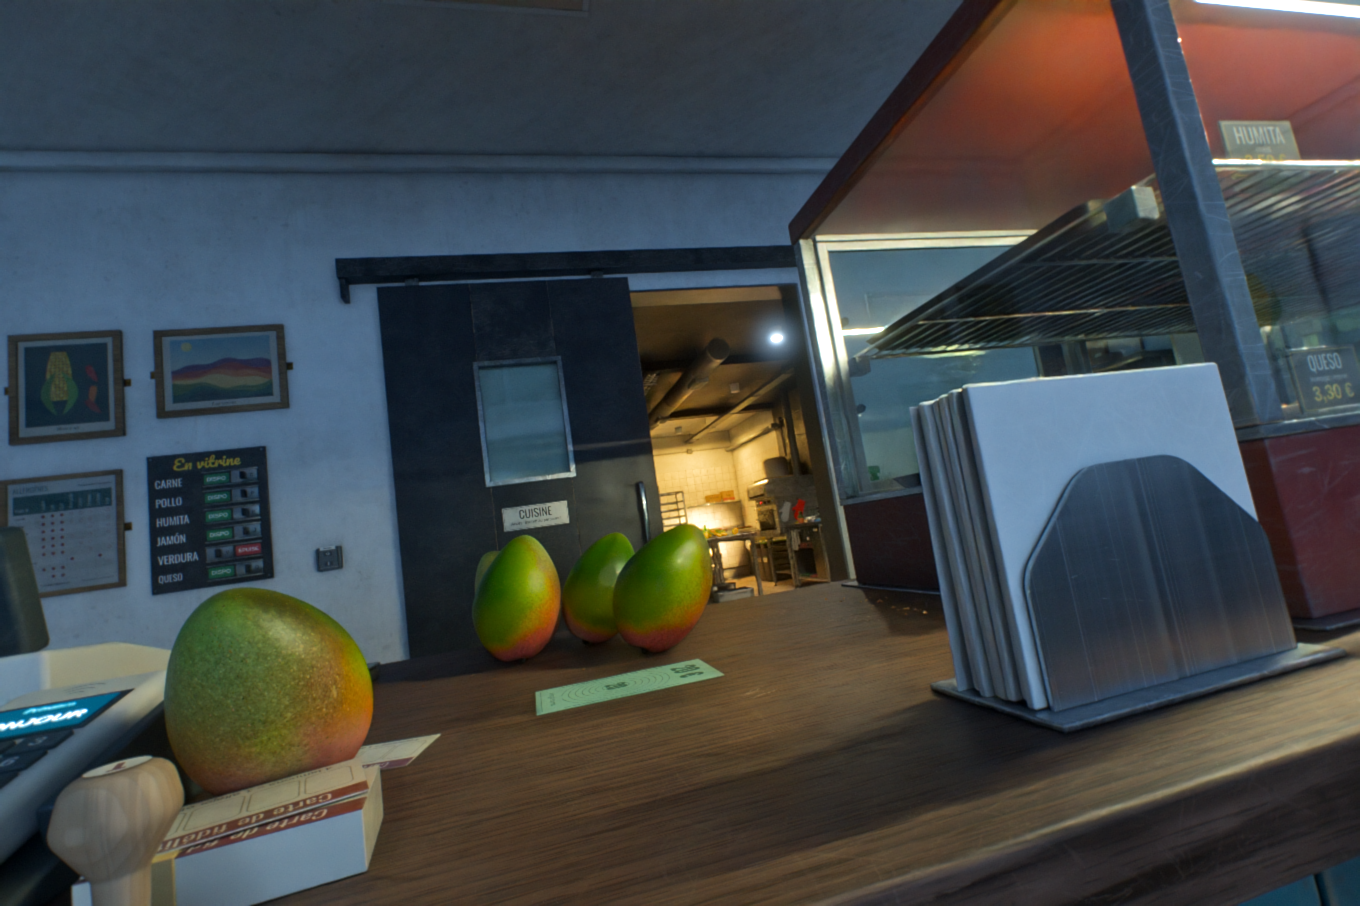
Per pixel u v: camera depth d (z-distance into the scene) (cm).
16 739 28.9
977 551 30.2
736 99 244.3
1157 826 19.7
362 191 244.5
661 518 245.9
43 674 37.7
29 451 205.7
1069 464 30.1
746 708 36.0
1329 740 22.1
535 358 244.0
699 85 233.6
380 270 234.0
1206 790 20.4
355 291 237.9
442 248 248.3
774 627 61.5
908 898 17.5
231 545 213.9
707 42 213.5
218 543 213.1
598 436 245.3
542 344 245.9
